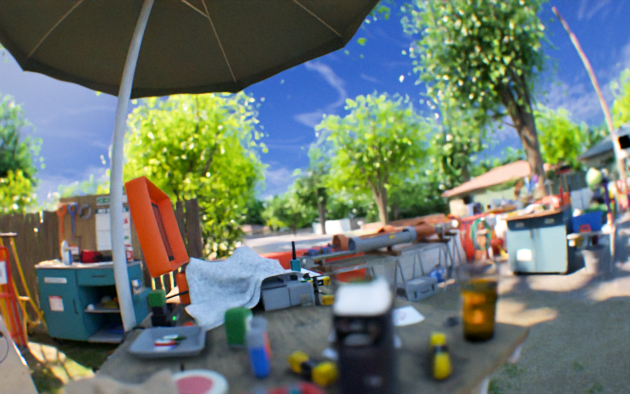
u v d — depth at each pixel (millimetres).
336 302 266
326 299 671
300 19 1378
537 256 2032
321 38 1517
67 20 830
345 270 2291
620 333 428
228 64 1727
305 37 1504
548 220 1909
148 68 1520
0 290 1090
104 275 1731
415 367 279
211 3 1238
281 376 316
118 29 1120
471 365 236
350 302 238
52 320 1434
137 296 1866
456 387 204
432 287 2646
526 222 2205
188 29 1353
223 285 810
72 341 1626
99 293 2022
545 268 1907
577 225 1591
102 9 927
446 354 260
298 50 1597
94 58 1184
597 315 759
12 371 401
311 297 709
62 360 1198
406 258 3462
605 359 391
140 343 391
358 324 224
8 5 378
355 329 225
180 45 1437
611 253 1089
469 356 259
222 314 581
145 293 2057
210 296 785
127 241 2291
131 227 2336
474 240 3021
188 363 355
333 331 236
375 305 225
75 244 2072
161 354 360
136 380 272
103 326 1910
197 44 1481
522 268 2225
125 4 998
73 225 2070
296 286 703
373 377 209
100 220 2220
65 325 1483
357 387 215
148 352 347
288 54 1627
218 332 515
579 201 3842
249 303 685
